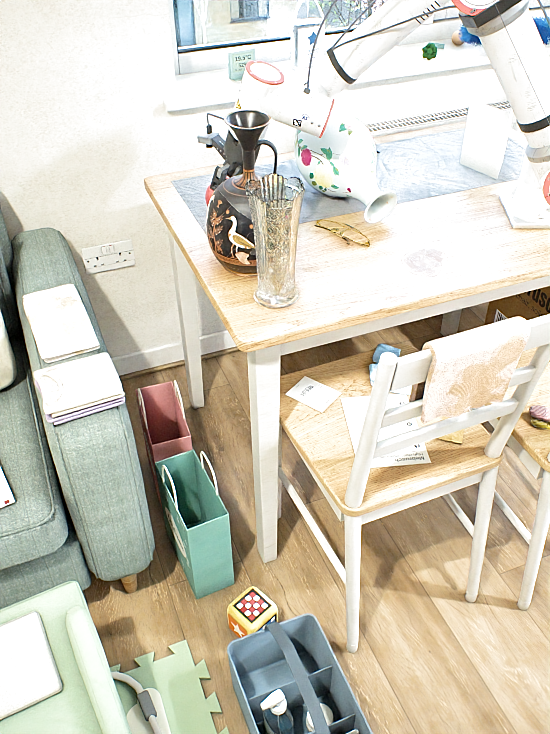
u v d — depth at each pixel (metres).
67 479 1.344
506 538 1.829
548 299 2.095
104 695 1.179
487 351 1.087
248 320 1.310
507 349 1.107
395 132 2.060
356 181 1.567
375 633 1.629
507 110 2.169
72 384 1.321
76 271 1.761
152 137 1.900
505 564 1.769
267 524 1.681
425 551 1.800
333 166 1.570
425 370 1.082
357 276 1.423
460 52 2.137
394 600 1.694
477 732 1.459
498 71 1.282
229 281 1.412
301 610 1.676
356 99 2.061
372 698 1.515
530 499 1.927
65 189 1.895
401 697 1.516
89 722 1.198
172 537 1.768
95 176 1.905
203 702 1.501
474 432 1.488
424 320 2.563
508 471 2.005
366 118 2.111
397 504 1.406
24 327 1.596
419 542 1.822
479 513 1.527
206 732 1.454
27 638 1.227
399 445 1.237
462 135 1.972
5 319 1.721
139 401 1.823
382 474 1.401
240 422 2.166
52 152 1.824
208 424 2.160
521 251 1.492
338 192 1.612
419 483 1.382
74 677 1.224
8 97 1.707
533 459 1.478
